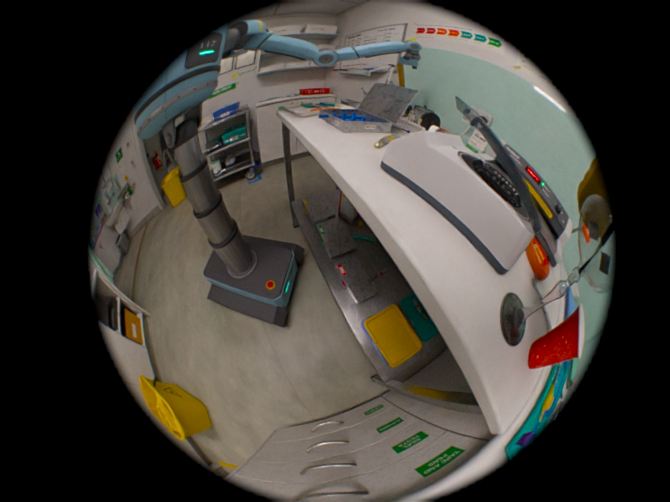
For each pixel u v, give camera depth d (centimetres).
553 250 19.1
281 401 62.6
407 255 17.4
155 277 79.0
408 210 20.8
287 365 77.1
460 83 35.6
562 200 20.5
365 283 79.0
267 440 27.3
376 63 63.9
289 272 86.7
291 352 82.0
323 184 163.3
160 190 130.4
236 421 42.3
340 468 11.3
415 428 23.1
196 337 69.7
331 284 80.8
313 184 162.0
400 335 65.9
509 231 13.9
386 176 24.7
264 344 81.5
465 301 14.7
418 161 20.0
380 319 69.3
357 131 36.0
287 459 14.5
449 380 41.4
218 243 56.7
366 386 75.4
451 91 44.0
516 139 31.4
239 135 112.6
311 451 21.3
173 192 116.1
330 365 81.0
